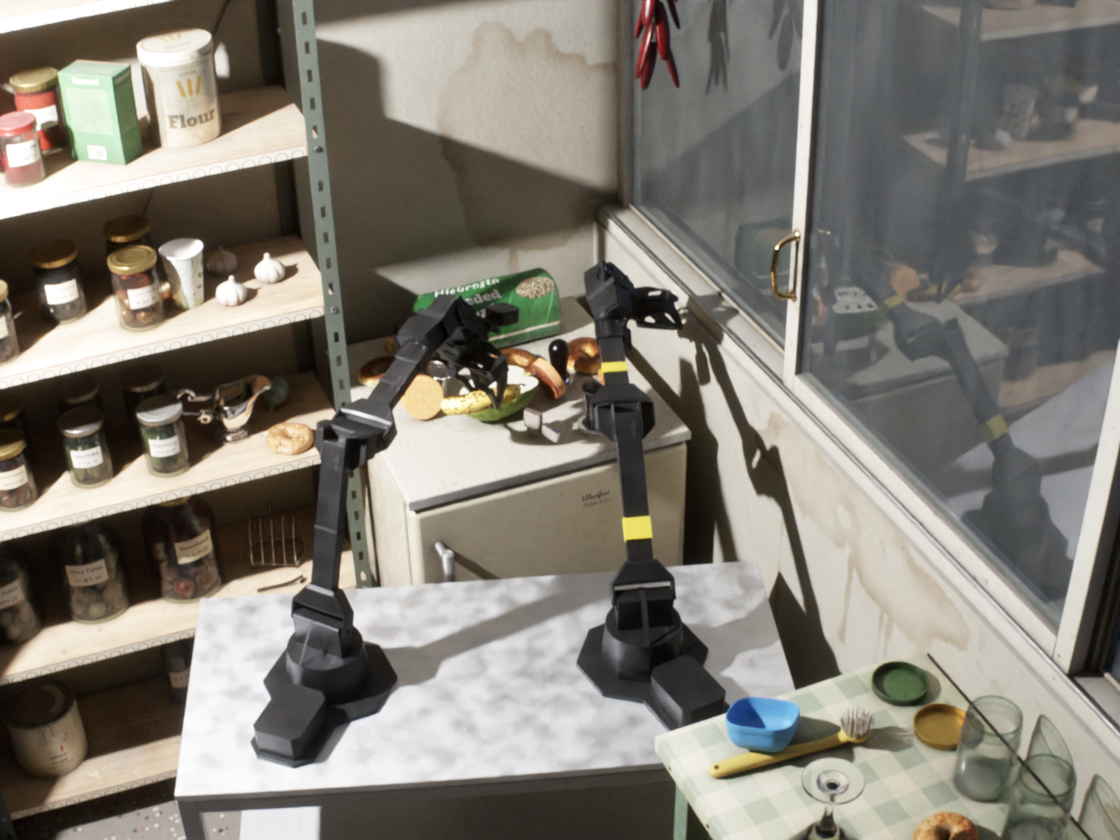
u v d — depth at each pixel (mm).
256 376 2989
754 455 2807
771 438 2725
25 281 2864
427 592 2730
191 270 2739
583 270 3341
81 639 3009
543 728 2447
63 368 2647
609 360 2658
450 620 2667
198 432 3013
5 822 3098
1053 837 2034
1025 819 2064
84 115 2537
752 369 2752
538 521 2860
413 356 2522
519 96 3070
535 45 3025
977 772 2143
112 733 3293
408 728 2452
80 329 2736
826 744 2188
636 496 2519
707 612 2668
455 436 2892
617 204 3274
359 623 2665
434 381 2916
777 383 2672
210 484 2884
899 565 2396
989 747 2182
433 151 3060
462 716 2473
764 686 2512
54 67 2679
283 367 3179
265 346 3138
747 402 2784
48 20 2332
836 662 2678
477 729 2448
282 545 3249
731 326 2846
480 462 2822
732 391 2833
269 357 3155
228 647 2618
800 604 2764
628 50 3069
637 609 2492
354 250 3105
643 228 3179
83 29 2665
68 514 2799
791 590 2786
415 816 2816
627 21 3034
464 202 3145
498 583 2747
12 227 2800
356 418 2460
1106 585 1986
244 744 2426
